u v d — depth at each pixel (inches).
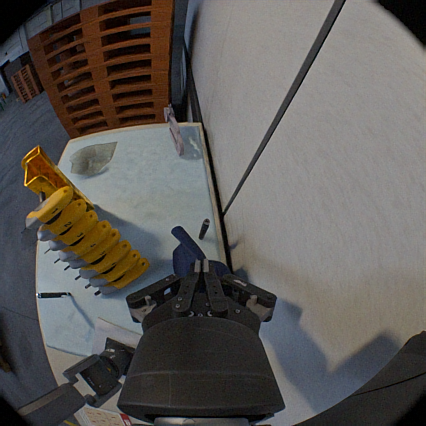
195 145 21.26
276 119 7.15
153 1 10.94
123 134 20.32
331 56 2.48
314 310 5.37
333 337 4.01
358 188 3.46
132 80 40.58
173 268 14.70
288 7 2.18
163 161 19.40
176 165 19.46
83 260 9.31
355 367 2.48
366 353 2.33
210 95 19.10
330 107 3.65
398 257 2.18
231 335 2.24
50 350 8.06
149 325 3.30
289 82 5.07
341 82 2.75
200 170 19.73
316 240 5.51
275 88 6.16
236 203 14.31
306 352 5.30
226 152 15.53
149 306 4.36
